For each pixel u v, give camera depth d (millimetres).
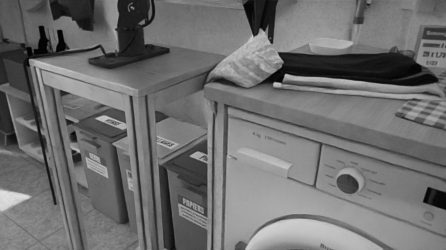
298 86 741
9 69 2005
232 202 902
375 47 1105
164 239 1546
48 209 1825
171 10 1597
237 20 1417
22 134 2252
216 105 848
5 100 2260
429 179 599
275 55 749
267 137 764
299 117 661
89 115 1724
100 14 1890
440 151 539
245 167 836
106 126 1617
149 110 700
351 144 660
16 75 1980
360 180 653
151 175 767
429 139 556
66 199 989
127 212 1718
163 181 1403
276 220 846
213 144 969
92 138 1533
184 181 1307
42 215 1783
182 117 1791
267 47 767
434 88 685
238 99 729
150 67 789
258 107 707
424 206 618
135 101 674
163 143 1479
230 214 921
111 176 1607
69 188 988
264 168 764
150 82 698
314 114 641
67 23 2090
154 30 1700
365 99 706
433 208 610
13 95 1998
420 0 1009
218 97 759
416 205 626
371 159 649
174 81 736
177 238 1476
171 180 1352
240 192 873
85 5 1772
